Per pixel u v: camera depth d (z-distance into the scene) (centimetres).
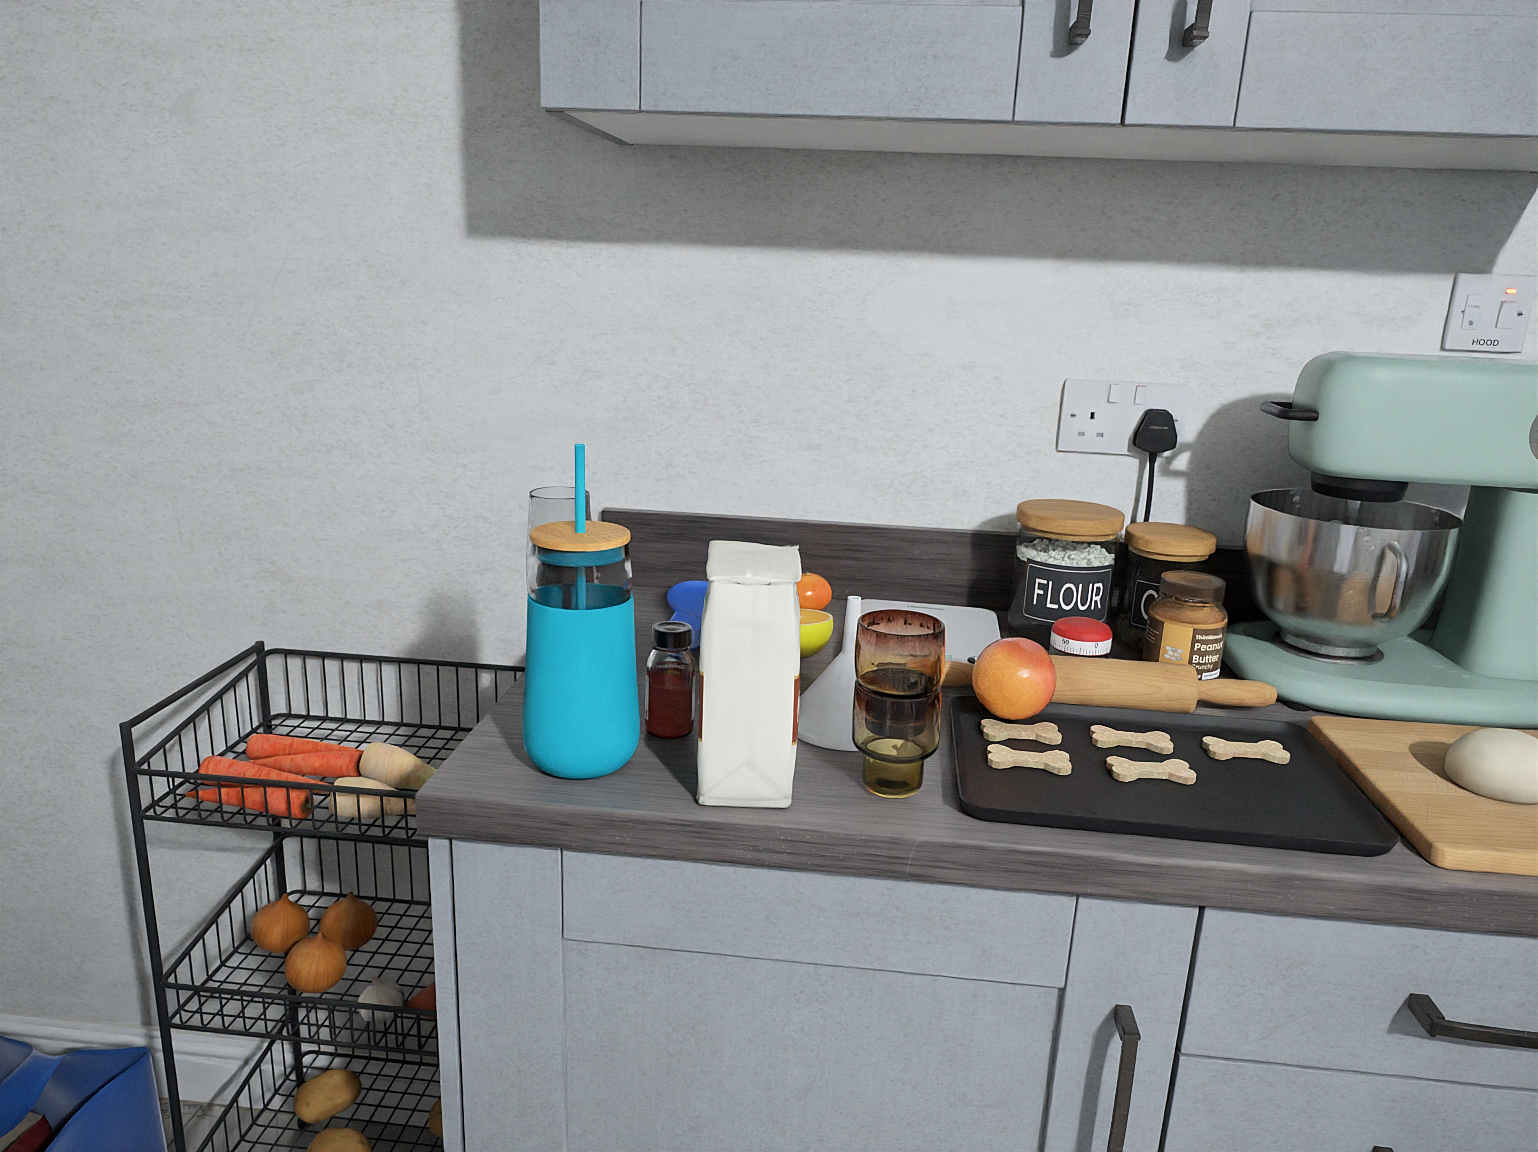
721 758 85.6
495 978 94.0
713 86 98.9
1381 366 106.6
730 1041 94.4
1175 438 131.0
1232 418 132.7
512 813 87.0
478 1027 95.6
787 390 137.5
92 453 149.7
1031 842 84.0
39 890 170.6
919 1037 92.3
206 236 139.9
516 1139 98.4
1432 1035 82.3
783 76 98.0
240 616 154.1
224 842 164.6
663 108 99.8
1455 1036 82.0
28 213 141.6
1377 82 93.3
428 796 87.6
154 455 148.8
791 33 97.0
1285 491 124.7
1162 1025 88.4
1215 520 136.2
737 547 90.3
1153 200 127.1
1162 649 115.6
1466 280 125.0
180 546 152.1
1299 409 114.0
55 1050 176.8
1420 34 92.0
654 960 93.0
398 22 130.5
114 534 152.7
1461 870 82.4
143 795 163.8
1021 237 129.7
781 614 82.6
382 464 145.7
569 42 99.1
